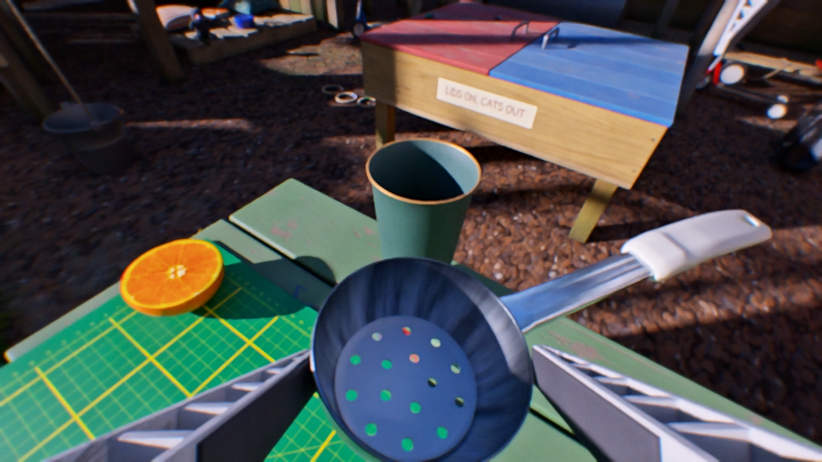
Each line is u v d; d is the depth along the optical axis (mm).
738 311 1064
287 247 354
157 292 266
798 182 1611
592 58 1166
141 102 1798
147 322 282
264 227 372
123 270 1042
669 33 3443
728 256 1233
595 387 72
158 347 268
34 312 928
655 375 279
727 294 1109
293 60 2337
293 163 1486
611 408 64
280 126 1702
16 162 1383
